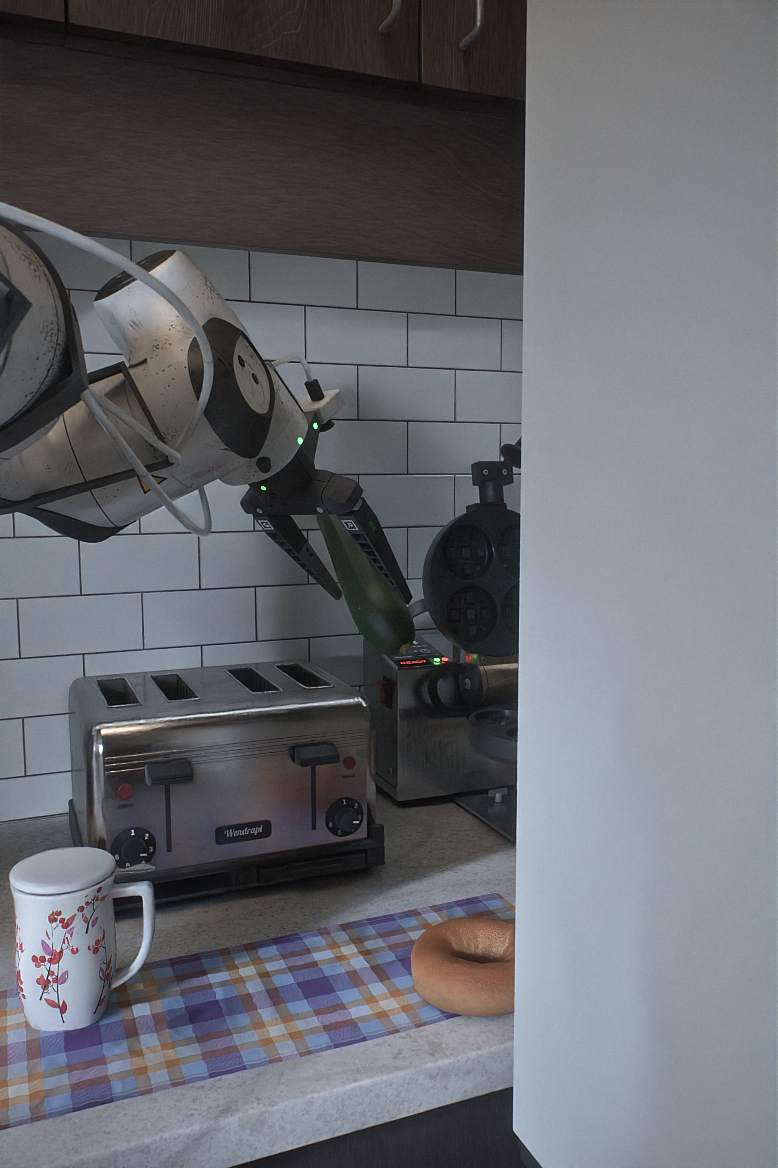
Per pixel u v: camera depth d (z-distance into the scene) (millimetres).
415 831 1169
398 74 862
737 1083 436
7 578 1174
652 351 468
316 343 1295
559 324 543
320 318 1294
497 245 945
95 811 921
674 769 467
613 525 504
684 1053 469
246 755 970
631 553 491
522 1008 619
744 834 424
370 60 850
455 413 1389
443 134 911
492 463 1218
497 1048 729
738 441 417
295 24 822
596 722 527
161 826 944
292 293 1276
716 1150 451
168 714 957
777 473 397
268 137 847
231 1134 650
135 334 630
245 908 962
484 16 849
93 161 793
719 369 425
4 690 1186
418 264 926
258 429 632
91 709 972
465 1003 755
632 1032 509
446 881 1025
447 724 1253
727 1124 443
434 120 906
